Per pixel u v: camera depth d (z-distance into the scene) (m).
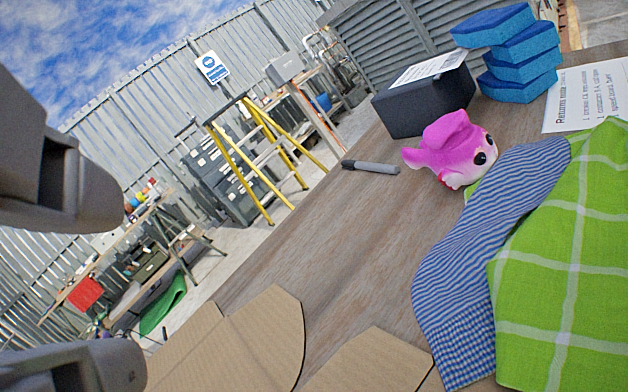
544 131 0.216
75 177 0.064
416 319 0.170
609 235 0.107
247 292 0.327
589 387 0.062
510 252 0.138
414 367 0.139
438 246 0.206
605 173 0.126
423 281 0.189
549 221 0.135
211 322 0.309
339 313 0.217
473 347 0.124
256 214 2.772
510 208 0.181
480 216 0.196
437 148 0.228
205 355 0.261
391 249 0.242
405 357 0.148
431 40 1.791
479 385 0.106
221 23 3.467
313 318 0.230
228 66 3.554
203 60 3.293
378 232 0.273
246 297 0.319
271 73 1.447
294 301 0.259
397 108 0.369
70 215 0.059
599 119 0.172
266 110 3.175
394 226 0.265
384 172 0.352
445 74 0.324
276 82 1.478
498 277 0.134
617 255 0.095
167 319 2.138
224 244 2.775
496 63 0.280
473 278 0.160
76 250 2.570
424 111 0.340
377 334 0.176
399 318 0.179
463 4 1.439
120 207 0.085
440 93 0.314
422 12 1.679
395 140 0.416
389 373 0.145
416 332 0.161
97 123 2.739
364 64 2.409
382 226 0.277
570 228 0.126
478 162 0.209
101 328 1.886
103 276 2.710
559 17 1.890
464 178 0.222
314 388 0.165
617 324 0.070
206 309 0.342
